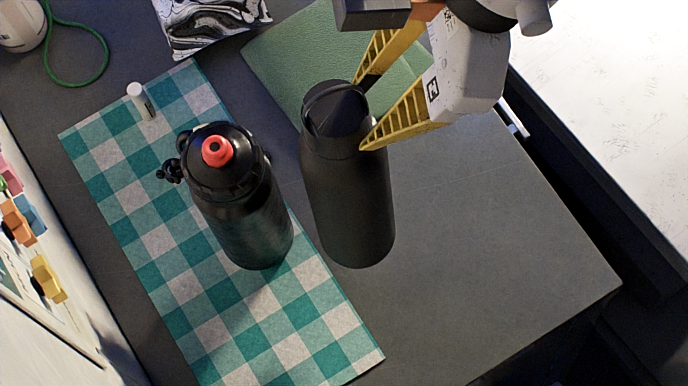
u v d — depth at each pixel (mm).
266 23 1218
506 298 1126
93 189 1192
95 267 1166
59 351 766
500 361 1105
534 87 1307
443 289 1133
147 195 1185
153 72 1236
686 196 1251
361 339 1119
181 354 1129
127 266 1164
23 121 1227
